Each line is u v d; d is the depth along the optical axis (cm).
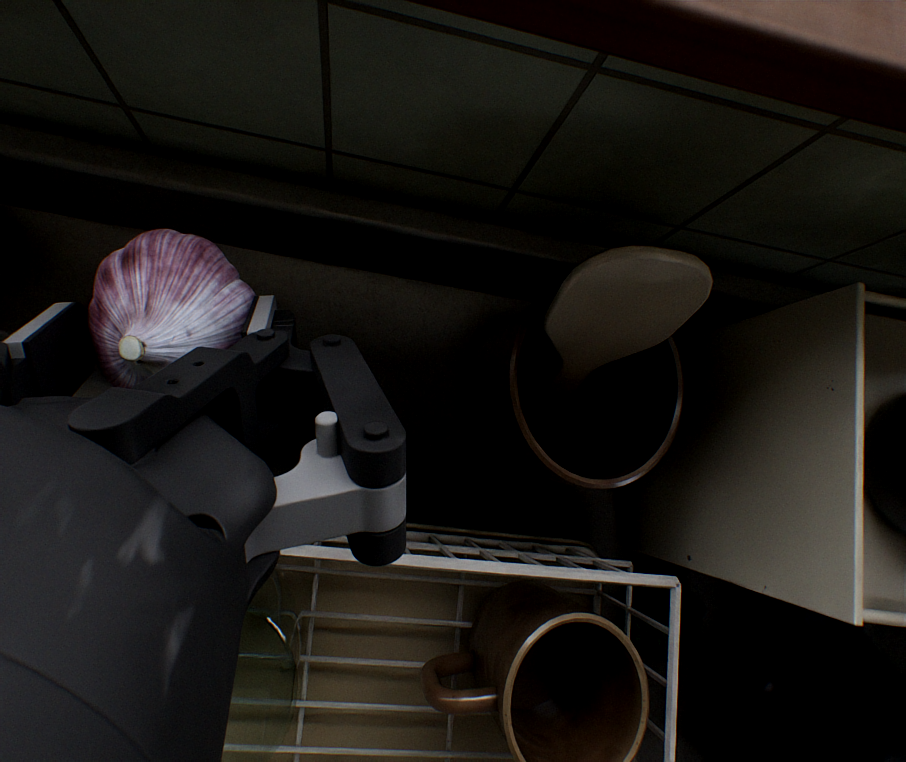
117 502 6.8
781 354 28.0
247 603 9.6
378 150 28.1
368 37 20.5
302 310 39.5
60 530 5.9
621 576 29.2
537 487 41.0
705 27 14.6
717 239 32.6
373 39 20.5
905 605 26.2
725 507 30.6
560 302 25.8
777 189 26.6
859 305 24.0
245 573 9.6
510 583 36.8
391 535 11.3
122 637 5.7
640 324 27.3
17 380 14.7
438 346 40.9
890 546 26.4
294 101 24.9
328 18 19.8
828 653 35.9
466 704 28.3
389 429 11.3
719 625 42.3
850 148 23.0
